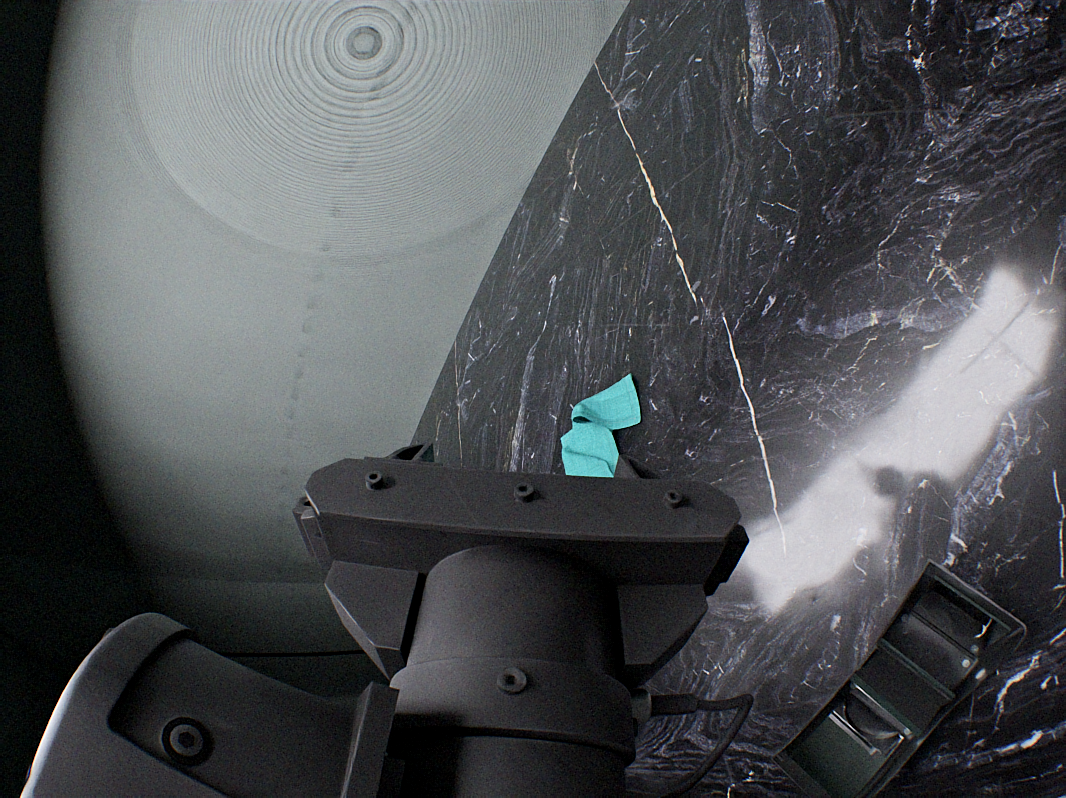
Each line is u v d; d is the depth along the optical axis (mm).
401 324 1041
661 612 115
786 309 353
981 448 202
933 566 179
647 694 105
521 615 96
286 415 1112
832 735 223
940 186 223
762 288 375
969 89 181
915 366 251
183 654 59
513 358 760
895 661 209
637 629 110
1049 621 133
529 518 102
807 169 330
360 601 113
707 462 414
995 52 148
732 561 143
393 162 762
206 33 453
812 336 330
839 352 308
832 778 197
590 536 99
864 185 283
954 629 181
